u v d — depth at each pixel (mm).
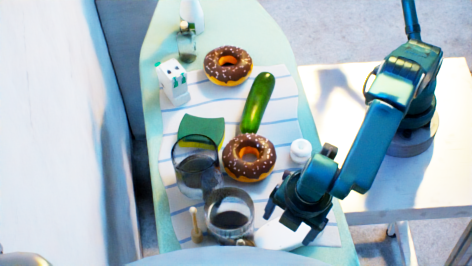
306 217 896
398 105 848
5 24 766
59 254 856
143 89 1295
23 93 800
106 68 1792
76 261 959
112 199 1477
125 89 2056
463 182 1196
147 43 1372
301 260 354
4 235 632
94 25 1670
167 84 1228
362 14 2668
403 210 1169
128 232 1690
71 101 1138
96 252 1147
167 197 1138
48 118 923
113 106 1816
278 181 1152
